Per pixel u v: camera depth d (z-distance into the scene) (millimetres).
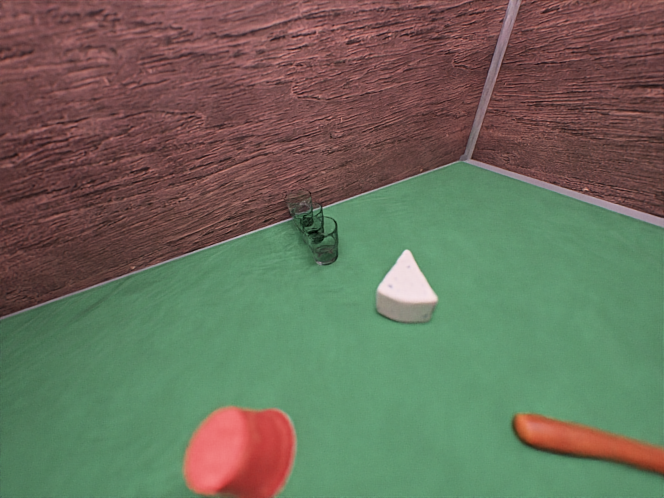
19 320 450
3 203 367
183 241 537
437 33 498
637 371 253
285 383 293
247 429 178
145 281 494
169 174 442
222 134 440
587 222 454
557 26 478
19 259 422
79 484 241
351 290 398
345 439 241
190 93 384
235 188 514
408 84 541
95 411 297
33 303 478
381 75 501
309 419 259
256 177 519
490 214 518
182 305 424
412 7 448
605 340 282
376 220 560
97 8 295
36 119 329
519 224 477
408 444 231
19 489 244
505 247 430
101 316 429
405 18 454
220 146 451
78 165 378
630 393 239
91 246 460
